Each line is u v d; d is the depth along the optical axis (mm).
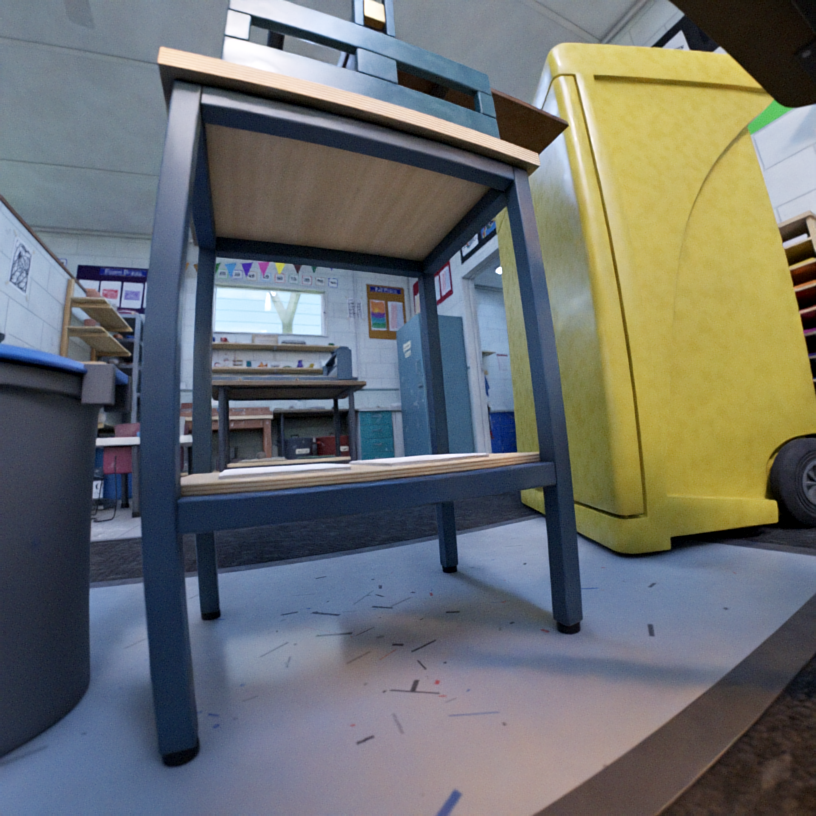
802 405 768
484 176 528
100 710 325
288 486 372
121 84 2211
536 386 513
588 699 324
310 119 413
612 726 284
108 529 1380
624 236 793
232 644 480
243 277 4405
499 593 618
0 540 279
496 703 336
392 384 5005
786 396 771
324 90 410
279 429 4220
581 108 857
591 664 381
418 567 802
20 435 302
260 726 316
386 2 497
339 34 450
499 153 520
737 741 244
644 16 1958
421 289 843
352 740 298
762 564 569
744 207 840
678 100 867
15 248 1743
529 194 547
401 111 453
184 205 340
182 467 2137
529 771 250
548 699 333
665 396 757
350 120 436
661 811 201
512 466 463
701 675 329
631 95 869
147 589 280
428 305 828
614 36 2162
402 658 436
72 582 346
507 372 5837
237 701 354
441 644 464
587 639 435
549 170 968
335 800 235
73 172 2884
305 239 709
